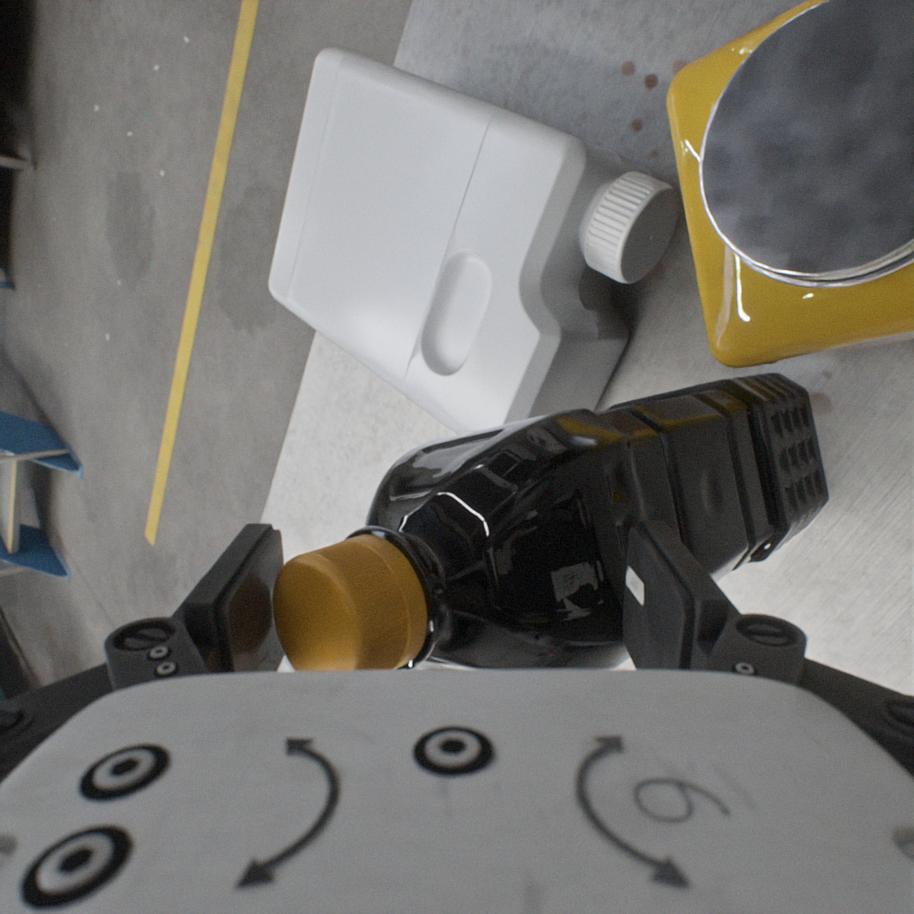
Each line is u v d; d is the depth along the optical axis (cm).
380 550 13.7
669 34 31.6
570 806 6.0
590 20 34.0
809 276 17.4
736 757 6.8
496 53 37.9
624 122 33.7
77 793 6.4
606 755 6.8
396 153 32.8
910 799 6.5
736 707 7.8
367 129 33.8
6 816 6.2
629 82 33.2
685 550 13.3
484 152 29.5
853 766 6.9
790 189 17.3
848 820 6.1
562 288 31.1
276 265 40.3
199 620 11.4
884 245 16.2
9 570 345.4
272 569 14.3
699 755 6.8
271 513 60.0
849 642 30.5
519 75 37.1
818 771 6.7
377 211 34.2
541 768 6.5
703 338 32.7
